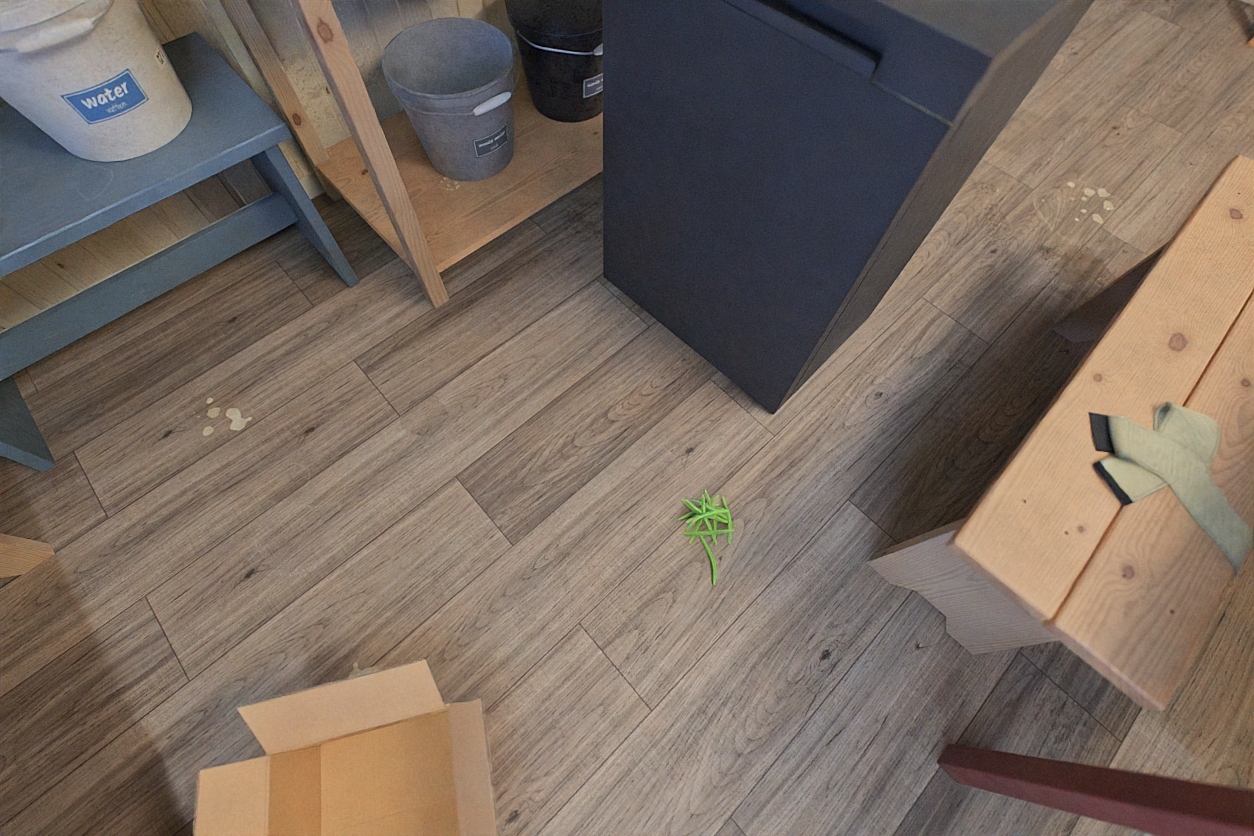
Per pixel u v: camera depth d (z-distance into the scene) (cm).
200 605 109.3
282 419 127.6
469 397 130.9
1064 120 179.8
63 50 82.1
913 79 62.1
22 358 117.3
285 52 130.9
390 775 96.5
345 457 123.7
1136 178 168.1
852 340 139.9
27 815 93.9
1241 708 104.1
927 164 67.0
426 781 96.2
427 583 111.8
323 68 89.3
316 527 116.6
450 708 85.7
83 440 124.5
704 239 105.9
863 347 139.1
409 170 147.3
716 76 80.7
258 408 128.8
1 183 96.1
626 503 120.0
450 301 143.4
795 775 98.2
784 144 79.6
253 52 121.5
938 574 98.7
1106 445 78.9
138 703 101.6
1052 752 100.4
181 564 112.7
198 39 115.5
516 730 100.6
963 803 96.7
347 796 95.1
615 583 112.4
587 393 131.9
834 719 102.2
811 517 119.2
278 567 112.8
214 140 101.8
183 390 130.6
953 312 144.4
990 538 73.0
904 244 99.0
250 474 121.6
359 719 83.6
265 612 108.9
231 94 107.7
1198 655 108.1
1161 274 93.7
